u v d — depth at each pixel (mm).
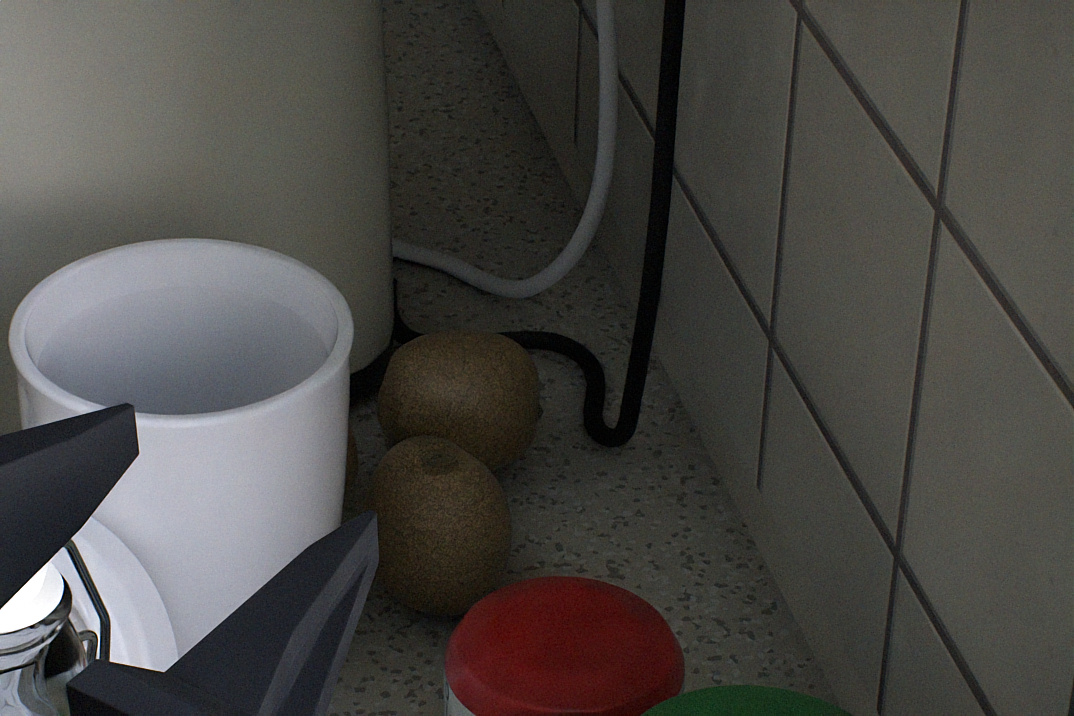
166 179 917
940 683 814
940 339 782
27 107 891
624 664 797
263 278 854
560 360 1023
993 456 756
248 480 803
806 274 881
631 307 1049
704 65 954
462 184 1115
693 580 926
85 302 850
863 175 824
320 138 931
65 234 917
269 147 924
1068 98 687
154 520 806
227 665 444
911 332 802
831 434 876
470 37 1206
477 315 1044
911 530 821
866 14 807
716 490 964
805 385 894
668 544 941
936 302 782
